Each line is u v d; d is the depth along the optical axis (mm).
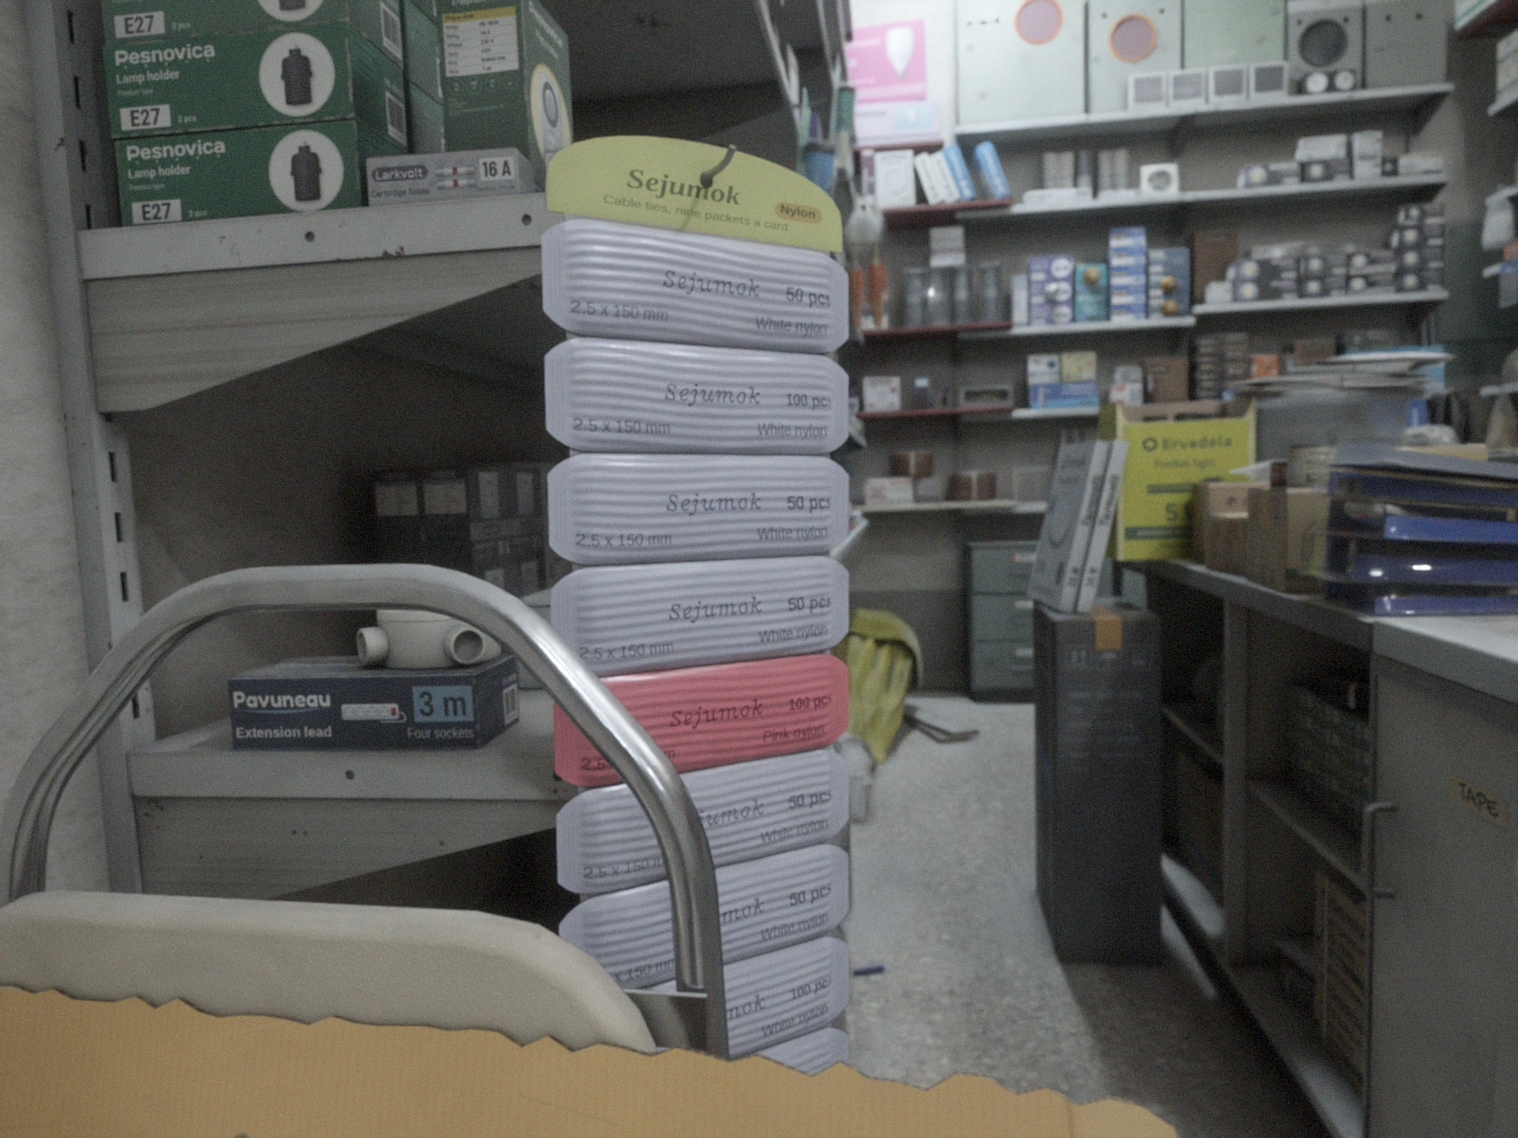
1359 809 1457
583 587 512
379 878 1035
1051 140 4422
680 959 444
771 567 570
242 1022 445
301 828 668
